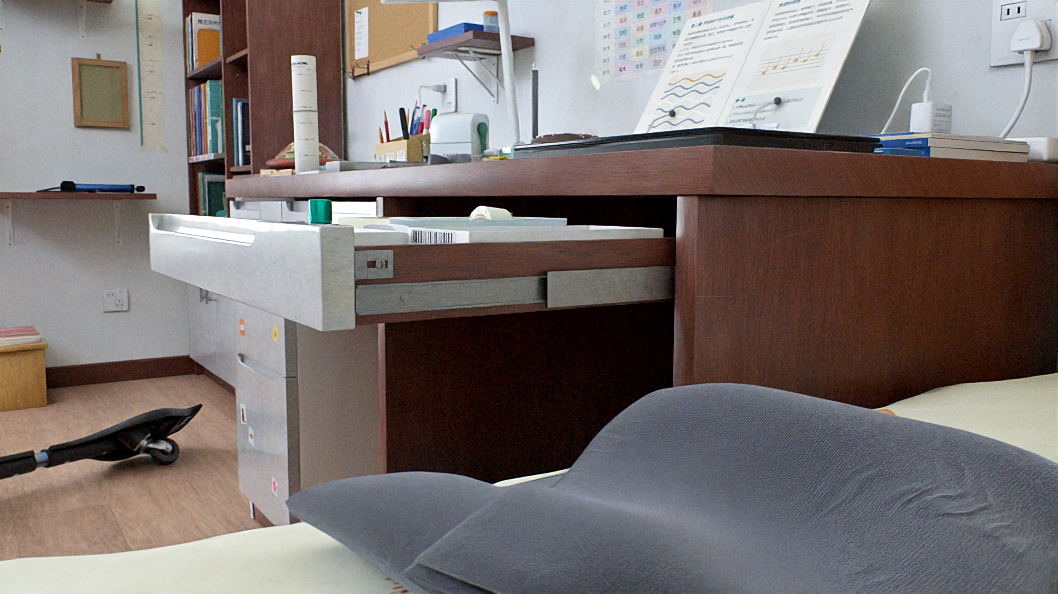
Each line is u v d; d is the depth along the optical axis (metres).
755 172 0.697
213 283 0.788
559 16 1.865
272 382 1.679
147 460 2.374
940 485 0.365
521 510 0.303
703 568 0.279
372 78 2.698
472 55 2.053
